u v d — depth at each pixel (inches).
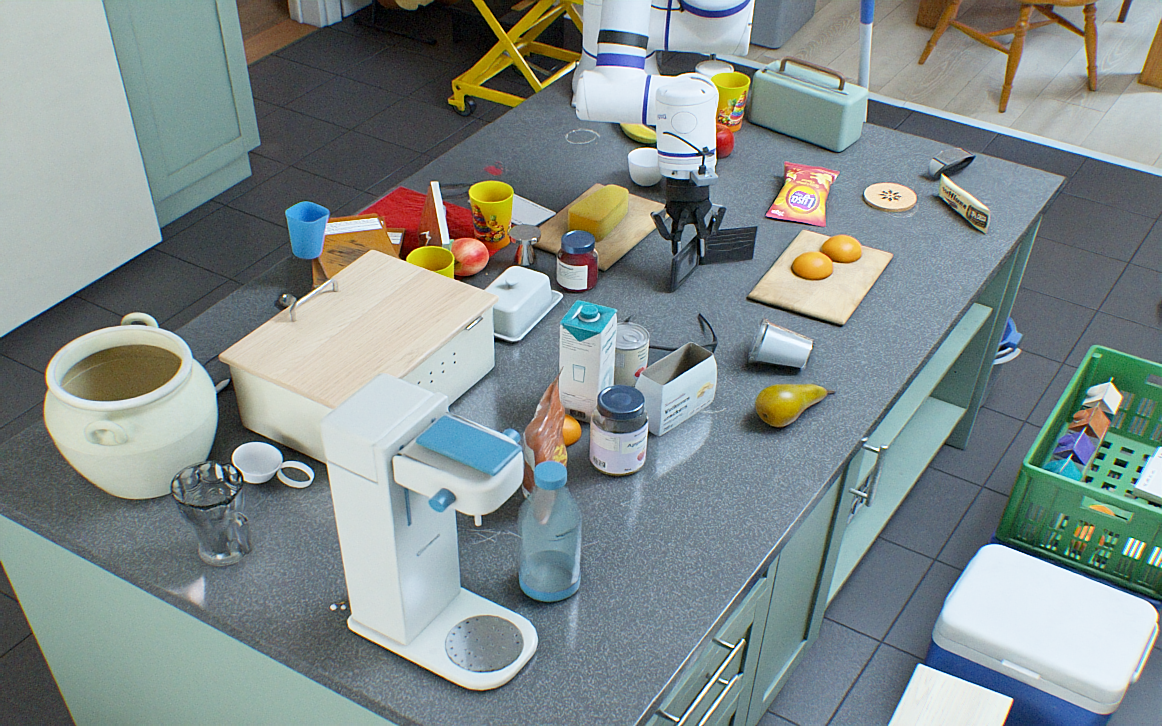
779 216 106.93
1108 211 170.95
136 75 148.34
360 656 73.16
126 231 154.75
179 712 88.94
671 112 92.70
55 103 138.72
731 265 102.11
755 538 80.29
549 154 114.44
